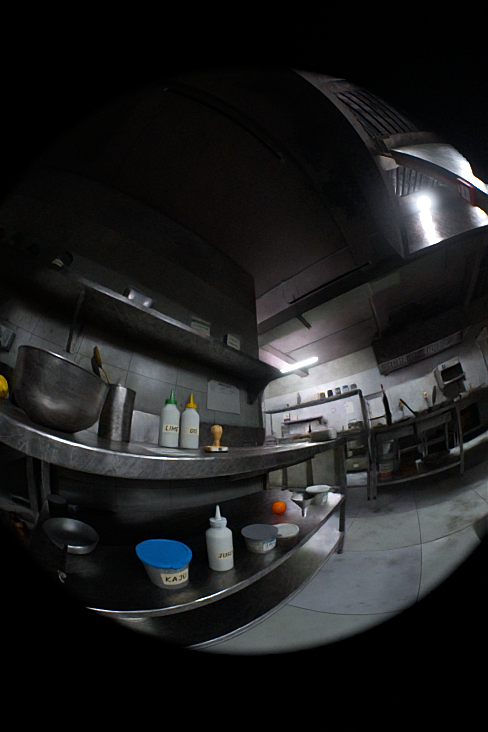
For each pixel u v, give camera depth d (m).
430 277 1.790
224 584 0.182
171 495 0.723
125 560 0.177
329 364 4.710
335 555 0.562
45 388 0.152
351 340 3.752
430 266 1.287
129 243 0.983
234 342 1.254
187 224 1.520
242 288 1.962
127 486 0.585
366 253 1.574
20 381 0.119
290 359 4.463
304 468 2.049
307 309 2.345
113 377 0.738
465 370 1.924
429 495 0.722
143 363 0.892
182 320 1.194
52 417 0.161
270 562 0.282
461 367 1.847
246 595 0.243
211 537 0.296
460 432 0.806
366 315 2.925
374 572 0.260
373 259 1.627
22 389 0.120
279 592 0.250
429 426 1.205
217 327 1.443
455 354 2.204
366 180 0.656
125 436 0.423
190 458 0.264
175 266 1.289
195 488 0.839
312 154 0.711
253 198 1.304
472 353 1.808
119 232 0.921
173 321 0.796
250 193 1.252
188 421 0.603
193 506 0.775
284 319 2.595
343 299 2.087
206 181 1.100
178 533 0.430
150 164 0.792
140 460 0.203
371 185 0.656
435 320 2.238
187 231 1.552
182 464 0.248
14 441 0.063
